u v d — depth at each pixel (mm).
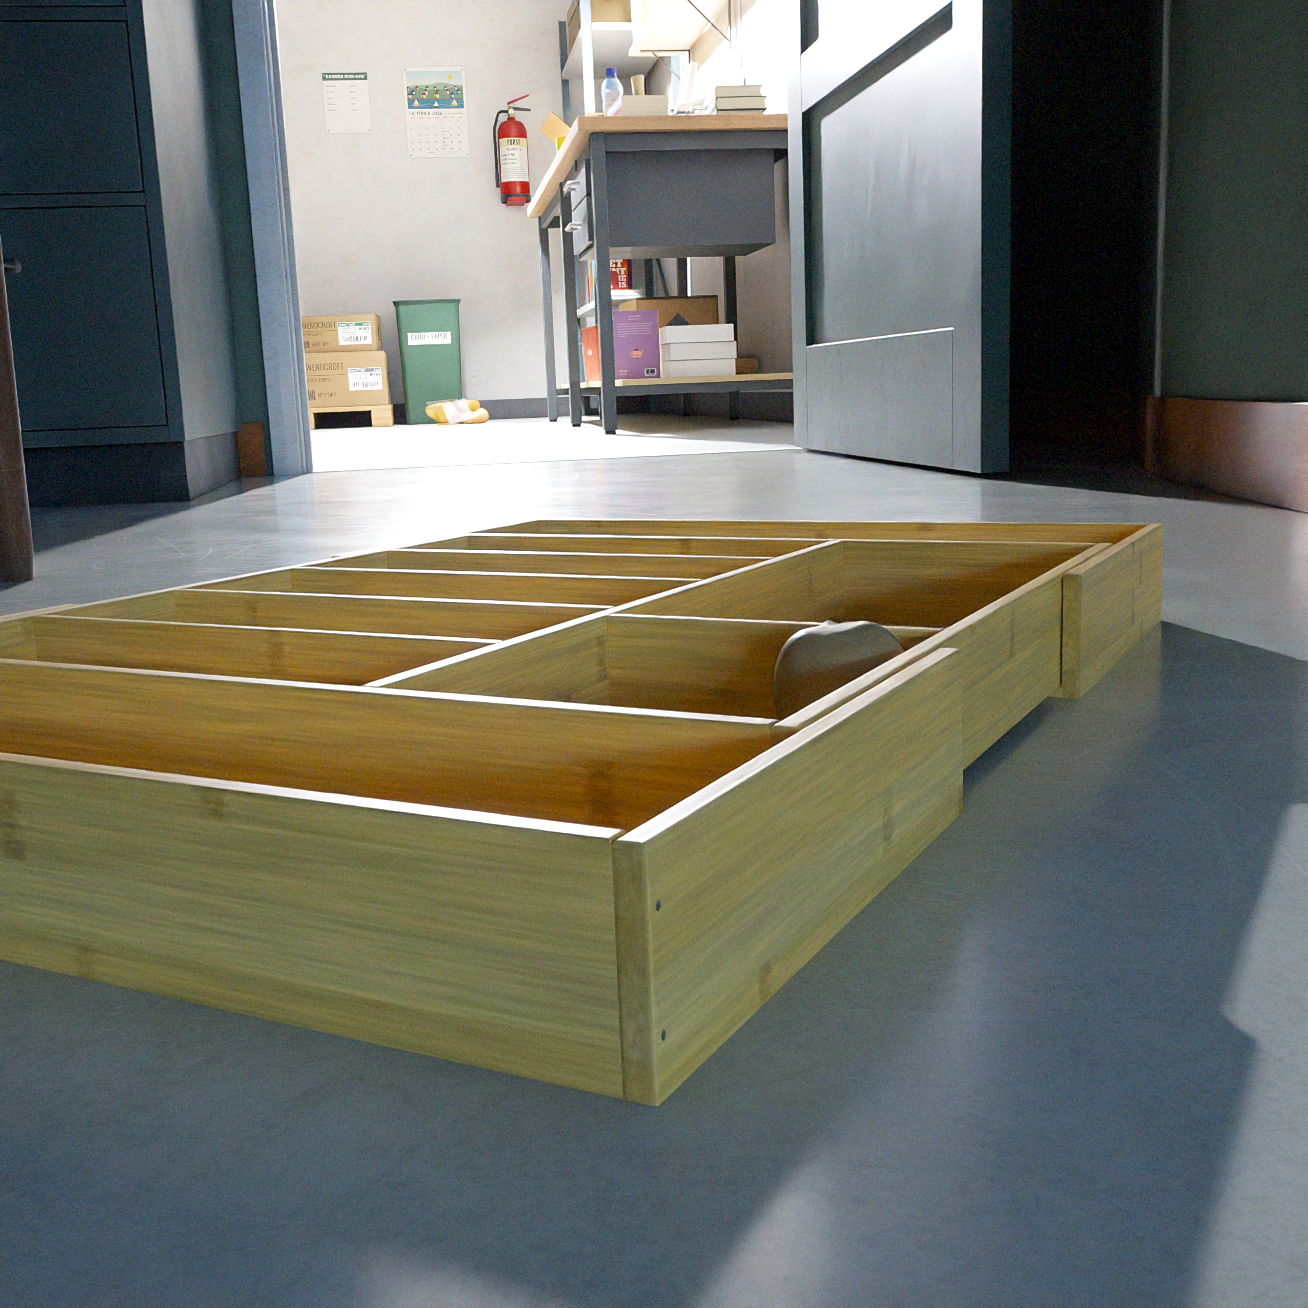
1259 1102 276
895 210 2216
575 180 4505
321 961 319
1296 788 476
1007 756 530
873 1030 313
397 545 839
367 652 527
